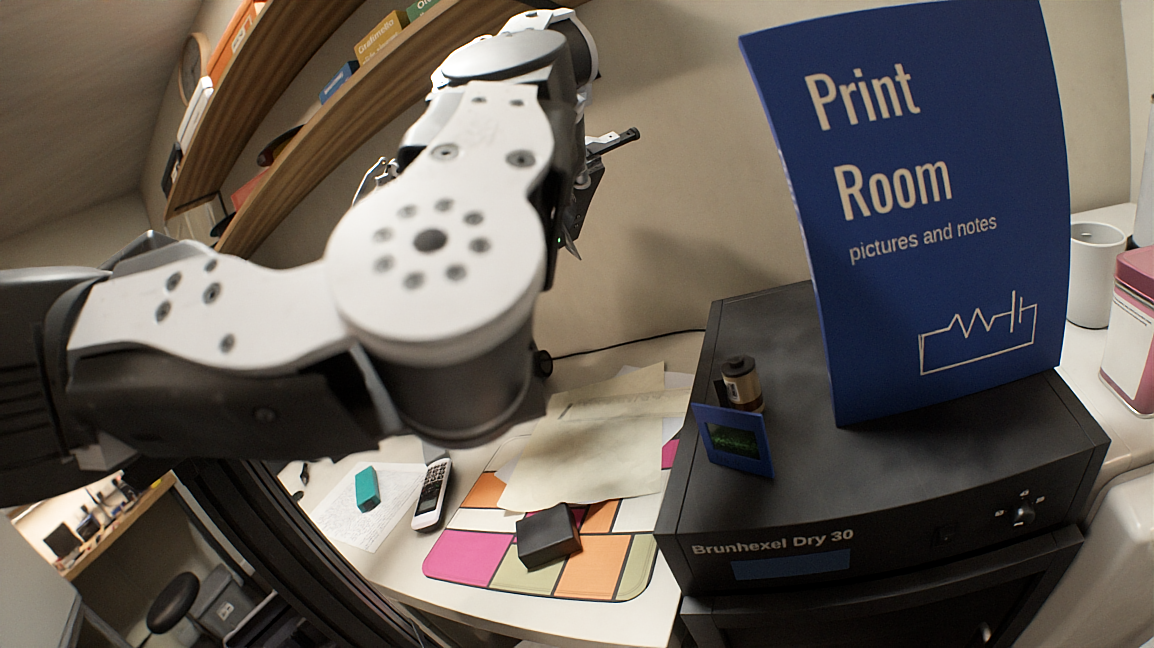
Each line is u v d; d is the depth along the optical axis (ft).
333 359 0.437
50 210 2.868
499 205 0.378
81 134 2.460
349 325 0.309
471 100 0.475
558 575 1.311
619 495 1.567
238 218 2.463
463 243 0.347
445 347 0.315
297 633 3.453
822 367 1.042
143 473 0.520
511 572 1.386
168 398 0.254
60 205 3.007
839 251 0.674
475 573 1.429
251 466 0.839
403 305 0.307
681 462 0.957
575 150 0.751
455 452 2.367
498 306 0.320
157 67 2.757
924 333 0.679
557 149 0.467
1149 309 0.418
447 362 0.326
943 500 0.551
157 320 0.266
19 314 0.183
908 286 0.654
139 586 3.539
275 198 2.633
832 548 0.677
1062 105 1.159
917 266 0.632
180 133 2.451
